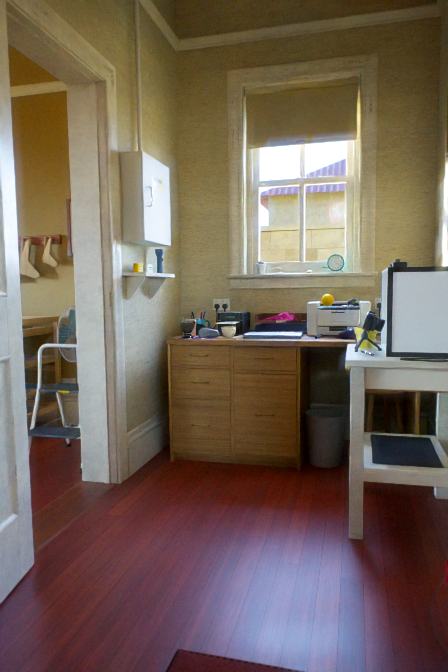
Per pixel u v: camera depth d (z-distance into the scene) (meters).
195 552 2.004
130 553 2.003
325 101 3.373
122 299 2.719
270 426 2.908
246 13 3.394
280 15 3.343
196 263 3.645
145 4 2.989
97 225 2.601
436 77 3.157
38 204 3.902
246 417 2.937
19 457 1.808
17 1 1.861
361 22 3.220
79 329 2.696
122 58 2.729
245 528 2.202
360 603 1.666
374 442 2.391
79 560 1.955
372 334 2.380
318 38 3.300
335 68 3.283
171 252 3.493
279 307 3.531
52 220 3.887
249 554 1.984
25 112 3.854
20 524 1.813
